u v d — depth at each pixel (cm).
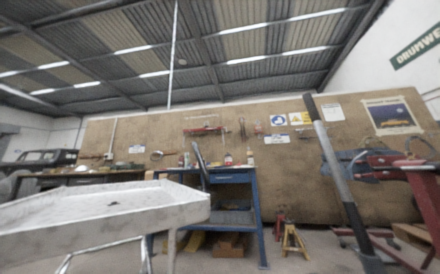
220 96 745.9
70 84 696.2
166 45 494.6
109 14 415.2
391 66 369.2
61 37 477.3
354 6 400.4
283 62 585.2
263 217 160.2
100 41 494.8
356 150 106.1
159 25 444.8
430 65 292.7
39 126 946.8
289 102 196.5
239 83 703.2
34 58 554.0
